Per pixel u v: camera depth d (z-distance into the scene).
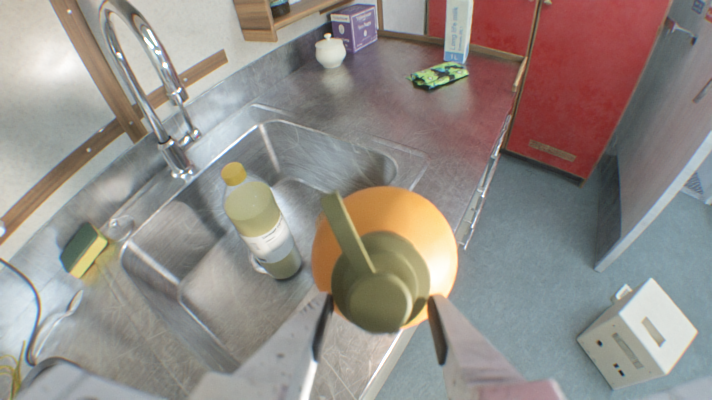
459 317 0.091
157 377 0.301
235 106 0.694
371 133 0.579
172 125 0.565
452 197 0.454
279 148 0.702
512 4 1.120
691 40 0.696
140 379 0.297
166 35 0.480
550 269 1.264
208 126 0.648
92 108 0.412
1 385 0.263
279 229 0.479
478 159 0.505
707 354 0.800
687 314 0.950
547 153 1.545
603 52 1.010
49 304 0.371
